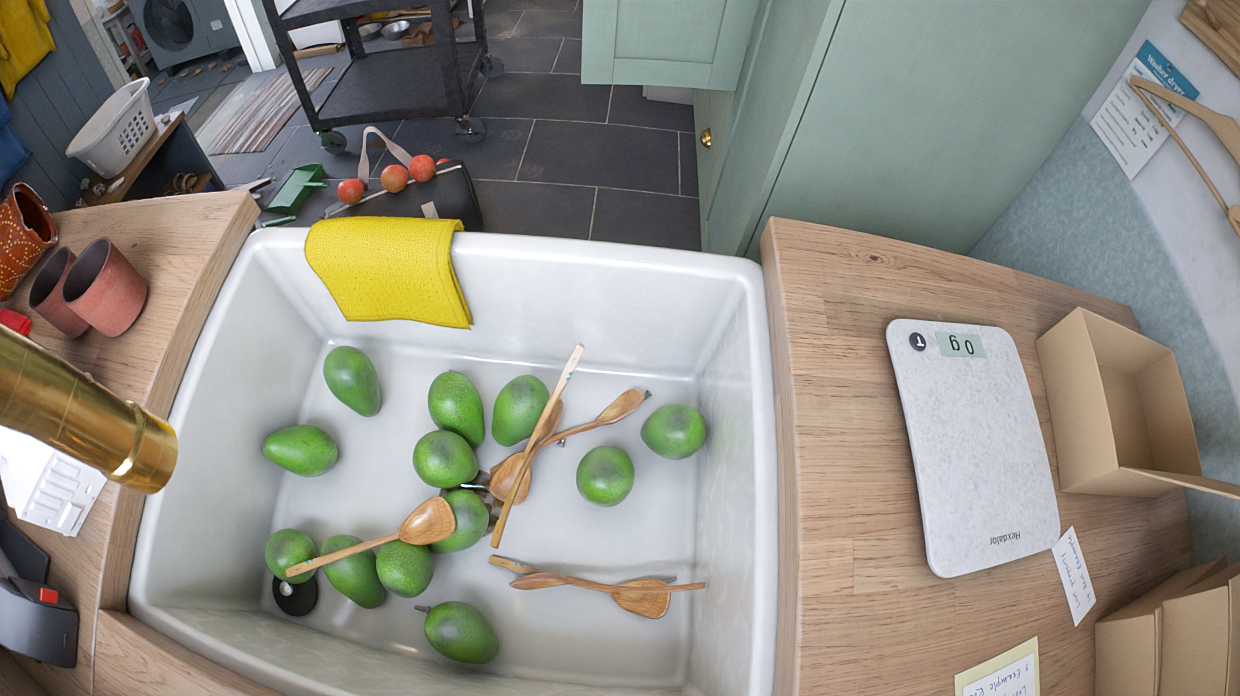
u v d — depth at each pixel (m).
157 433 0.099
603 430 0.604
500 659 0.464
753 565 0.341
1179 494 0.314
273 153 1.771
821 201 0.871
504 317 0.553
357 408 0.556
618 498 0.497
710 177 1.395
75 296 0.289
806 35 0.619
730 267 0.462
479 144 1.795
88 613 0.208
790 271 0.412
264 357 0.488
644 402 0.624
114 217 0.415
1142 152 0.405
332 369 0.529
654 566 0.528
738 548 0.382
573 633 0.486
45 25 0.581
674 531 0.548
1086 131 0.527
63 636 0.175
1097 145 0.507
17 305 0.338
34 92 0.676
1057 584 0.279
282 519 0.509
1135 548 0.288
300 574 0.424
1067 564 0.287
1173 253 0.373
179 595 0.315
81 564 0.226
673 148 1.839
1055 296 0.438
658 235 1.610
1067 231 0.611
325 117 1.596
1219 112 0.234
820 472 0.328
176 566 0.320
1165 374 0.335
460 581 0.504
